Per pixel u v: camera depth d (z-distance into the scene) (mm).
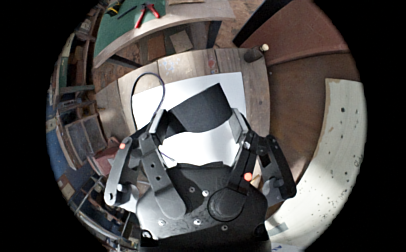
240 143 86
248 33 614
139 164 69
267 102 302
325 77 82
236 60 255
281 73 236
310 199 99
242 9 717
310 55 98
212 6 215
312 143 155
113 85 235
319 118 128
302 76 156
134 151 65
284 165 52
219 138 325
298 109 203
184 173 52
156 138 79
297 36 94
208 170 54
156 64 240
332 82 61
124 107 266
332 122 79
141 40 631
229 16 238
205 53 244
